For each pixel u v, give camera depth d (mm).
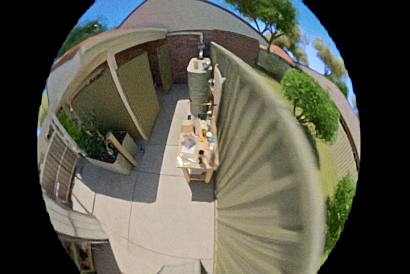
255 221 415
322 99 1060
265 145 395
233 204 755
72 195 1124
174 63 3388
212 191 1798
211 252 1180
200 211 1601
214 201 1705
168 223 1460
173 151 2264
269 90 346
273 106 311
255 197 438
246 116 647
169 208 1612
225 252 734
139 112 1862
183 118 2851
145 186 1806
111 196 1572
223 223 1031
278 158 322
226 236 838
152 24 1913
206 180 1735
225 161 1231
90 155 1515
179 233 1373
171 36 2464
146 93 2046
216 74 1431
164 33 2220
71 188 1235
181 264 1013
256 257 282
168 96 3561
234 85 849
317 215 73
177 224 1461
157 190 1782
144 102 2037
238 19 1757
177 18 1894
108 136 1160
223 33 2340
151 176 1930
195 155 1237
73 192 1204
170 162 2117
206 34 2441
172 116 2907
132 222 1370
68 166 1281
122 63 2898
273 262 160
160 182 1873
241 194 672
